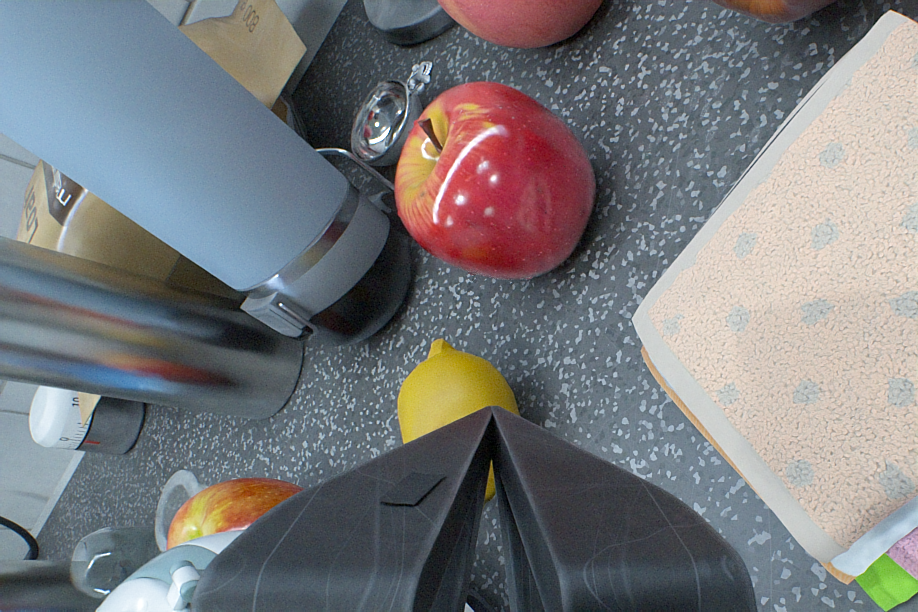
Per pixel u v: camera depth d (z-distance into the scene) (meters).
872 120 0.208
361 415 0.390
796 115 0.228
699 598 0.073
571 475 0.101
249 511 0.334
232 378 0.412
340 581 0.070
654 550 0.078
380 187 0.421
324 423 0.411
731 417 0.219
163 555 0.250
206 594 0.067
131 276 0.384
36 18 0.260
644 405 0.273
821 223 0.212
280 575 0.069
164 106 0.288
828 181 0.213
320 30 0.501
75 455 0.652
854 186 0.207
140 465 0.565
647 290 0.283
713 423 0.223
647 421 0.271
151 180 0.299
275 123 0.329
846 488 0.193
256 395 0.426
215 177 0.307
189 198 0.307
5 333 0.335
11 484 0.643
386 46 0.447
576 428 0.292
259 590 0.068
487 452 0.133
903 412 0.187
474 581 0.312
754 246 0.225
